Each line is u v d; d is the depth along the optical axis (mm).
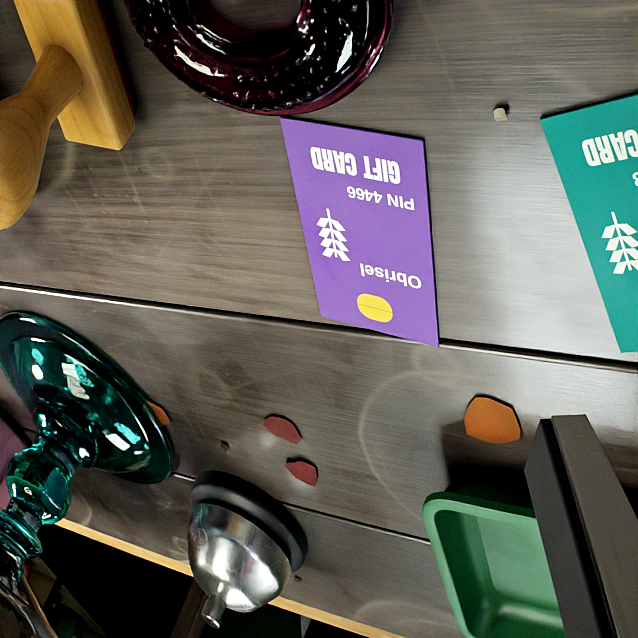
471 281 288
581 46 211
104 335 438
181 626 3373
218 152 302
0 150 243
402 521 428
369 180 276
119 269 387
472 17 220
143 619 4807
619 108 216
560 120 227
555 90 223
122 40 285
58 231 389
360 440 392
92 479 601
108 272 394
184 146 308
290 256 324
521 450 341
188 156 311
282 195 302
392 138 259
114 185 344
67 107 293
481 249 276
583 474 115
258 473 466
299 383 383
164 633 4803
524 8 211
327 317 337
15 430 610
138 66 290
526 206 255
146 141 316
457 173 259
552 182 244
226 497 479
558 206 249
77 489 633
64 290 430
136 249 369
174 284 374
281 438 426
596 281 260
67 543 4450
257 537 472
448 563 389
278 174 296
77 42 268
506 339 300
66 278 416
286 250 322
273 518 476
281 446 432
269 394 401
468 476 372
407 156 262
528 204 254
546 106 228
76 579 4883
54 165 354
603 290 261
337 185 284
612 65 210
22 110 255
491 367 314
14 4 296
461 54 229
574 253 259
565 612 111
